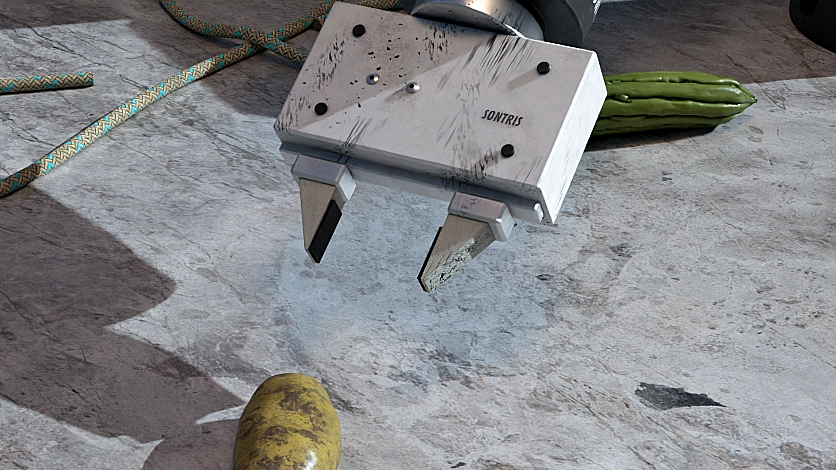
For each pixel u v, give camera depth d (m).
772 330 0.896
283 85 1.119
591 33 1.188
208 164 1.032
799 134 1.072
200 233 0.968
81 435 0.818
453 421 0.830
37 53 1.153
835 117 1.091
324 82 0.854
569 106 0.813
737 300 0.919
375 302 0.913
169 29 1.186
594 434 0.823
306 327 0.893
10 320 0.895
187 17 1.183
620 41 1.178
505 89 0.826
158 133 1.063
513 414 0.835
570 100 0.814
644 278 0.935
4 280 0.926
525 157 0.805
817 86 1.126
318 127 0.842
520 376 0.860
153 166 1.030
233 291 0.920
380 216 0.985
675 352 0.879
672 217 0.988
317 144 0.845
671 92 1.048
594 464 0.804
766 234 0.974
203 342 0.881
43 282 0.925
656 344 0.884
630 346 0.883
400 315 0.903
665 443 0.818
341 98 0.847
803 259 0.953
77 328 0.890
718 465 0.805
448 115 0.827
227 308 0.907
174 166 1.030
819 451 0.814
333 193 0.834
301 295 0.918
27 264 0.940
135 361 0.867
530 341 0.885
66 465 0.799
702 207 0.998
